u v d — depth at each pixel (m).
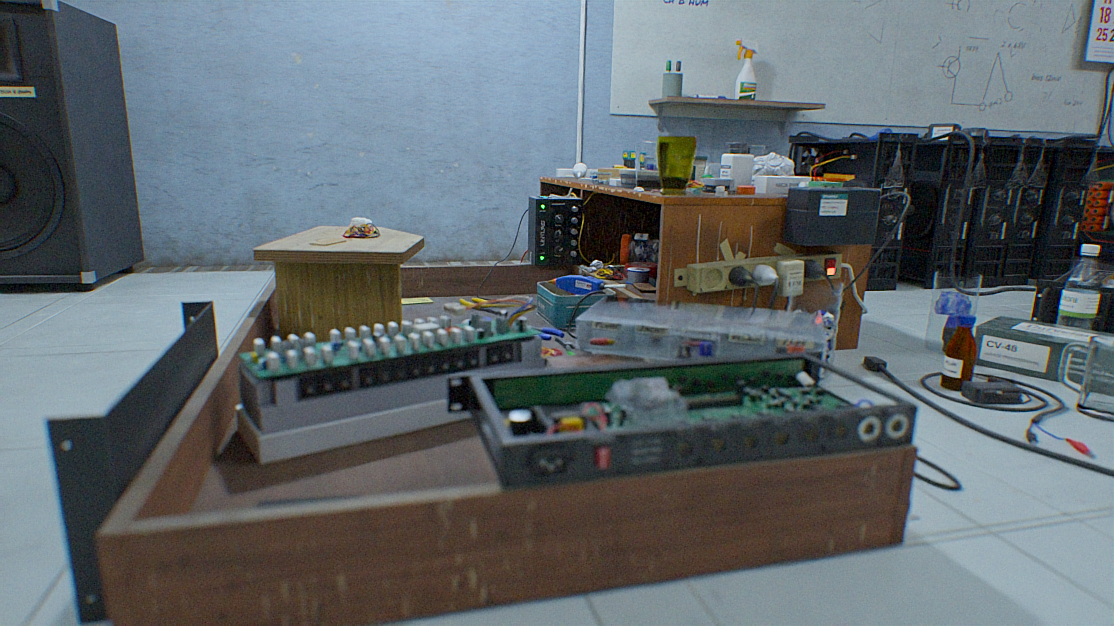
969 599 0.686
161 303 1.862
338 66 2.410
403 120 2.509
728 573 0.719
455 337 0.993
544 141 2.664
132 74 2.253
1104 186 2.854
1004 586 0.709
